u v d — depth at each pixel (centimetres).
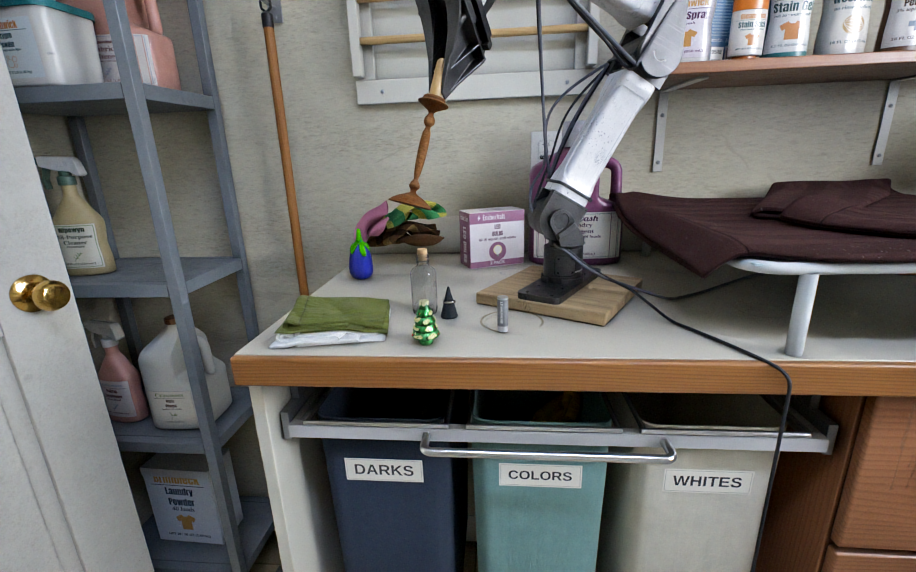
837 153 99.0
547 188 71.7
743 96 97.5
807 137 98.6
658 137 100.9
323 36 101.9
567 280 71.8
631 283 75.2
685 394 94.9
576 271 72.2
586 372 52.9
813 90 95.9
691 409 91.9
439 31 58.1
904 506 56.9
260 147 110.6
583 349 55.8
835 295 71.7
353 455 68.5
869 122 96.7
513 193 108.1
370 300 70.3
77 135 109.5
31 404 79.1
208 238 118.9
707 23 80.5
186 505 120.2
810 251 49.6
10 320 75.6
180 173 114.4
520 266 96.6
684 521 66.6
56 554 84.9
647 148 102.4
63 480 84.7
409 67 101.5
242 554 114.6
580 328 62.3
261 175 112.6
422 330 57.1
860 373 49.8
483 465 67.1
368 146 108.1
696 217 72.9
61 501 84.8
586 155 67.6
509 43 98.2
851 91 95.3
